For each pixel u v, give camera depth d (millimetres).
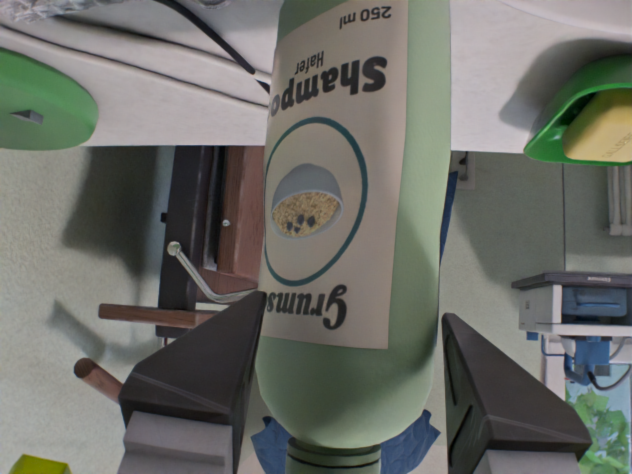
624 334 1224
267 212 186
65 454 606
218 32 241
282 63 189
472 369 136
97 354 688
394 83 153
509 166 1876
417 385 151
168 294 550
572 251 1799
